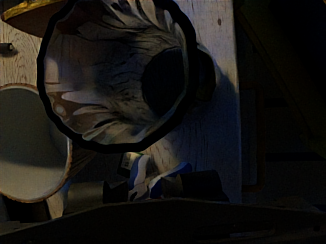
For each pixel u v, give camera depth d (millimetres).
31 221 357
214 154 301
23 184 289
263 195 970
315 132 747
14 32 359
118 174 346
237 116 286
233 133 290
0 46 358
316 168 888
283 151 919
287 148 912
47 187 279
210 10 273
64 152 362
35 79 361
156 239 118
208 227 129
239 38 904
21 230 125
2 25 364
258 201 980
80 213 120
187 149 311
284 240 111
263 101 340
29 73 363
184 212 114
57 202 386
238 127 287
